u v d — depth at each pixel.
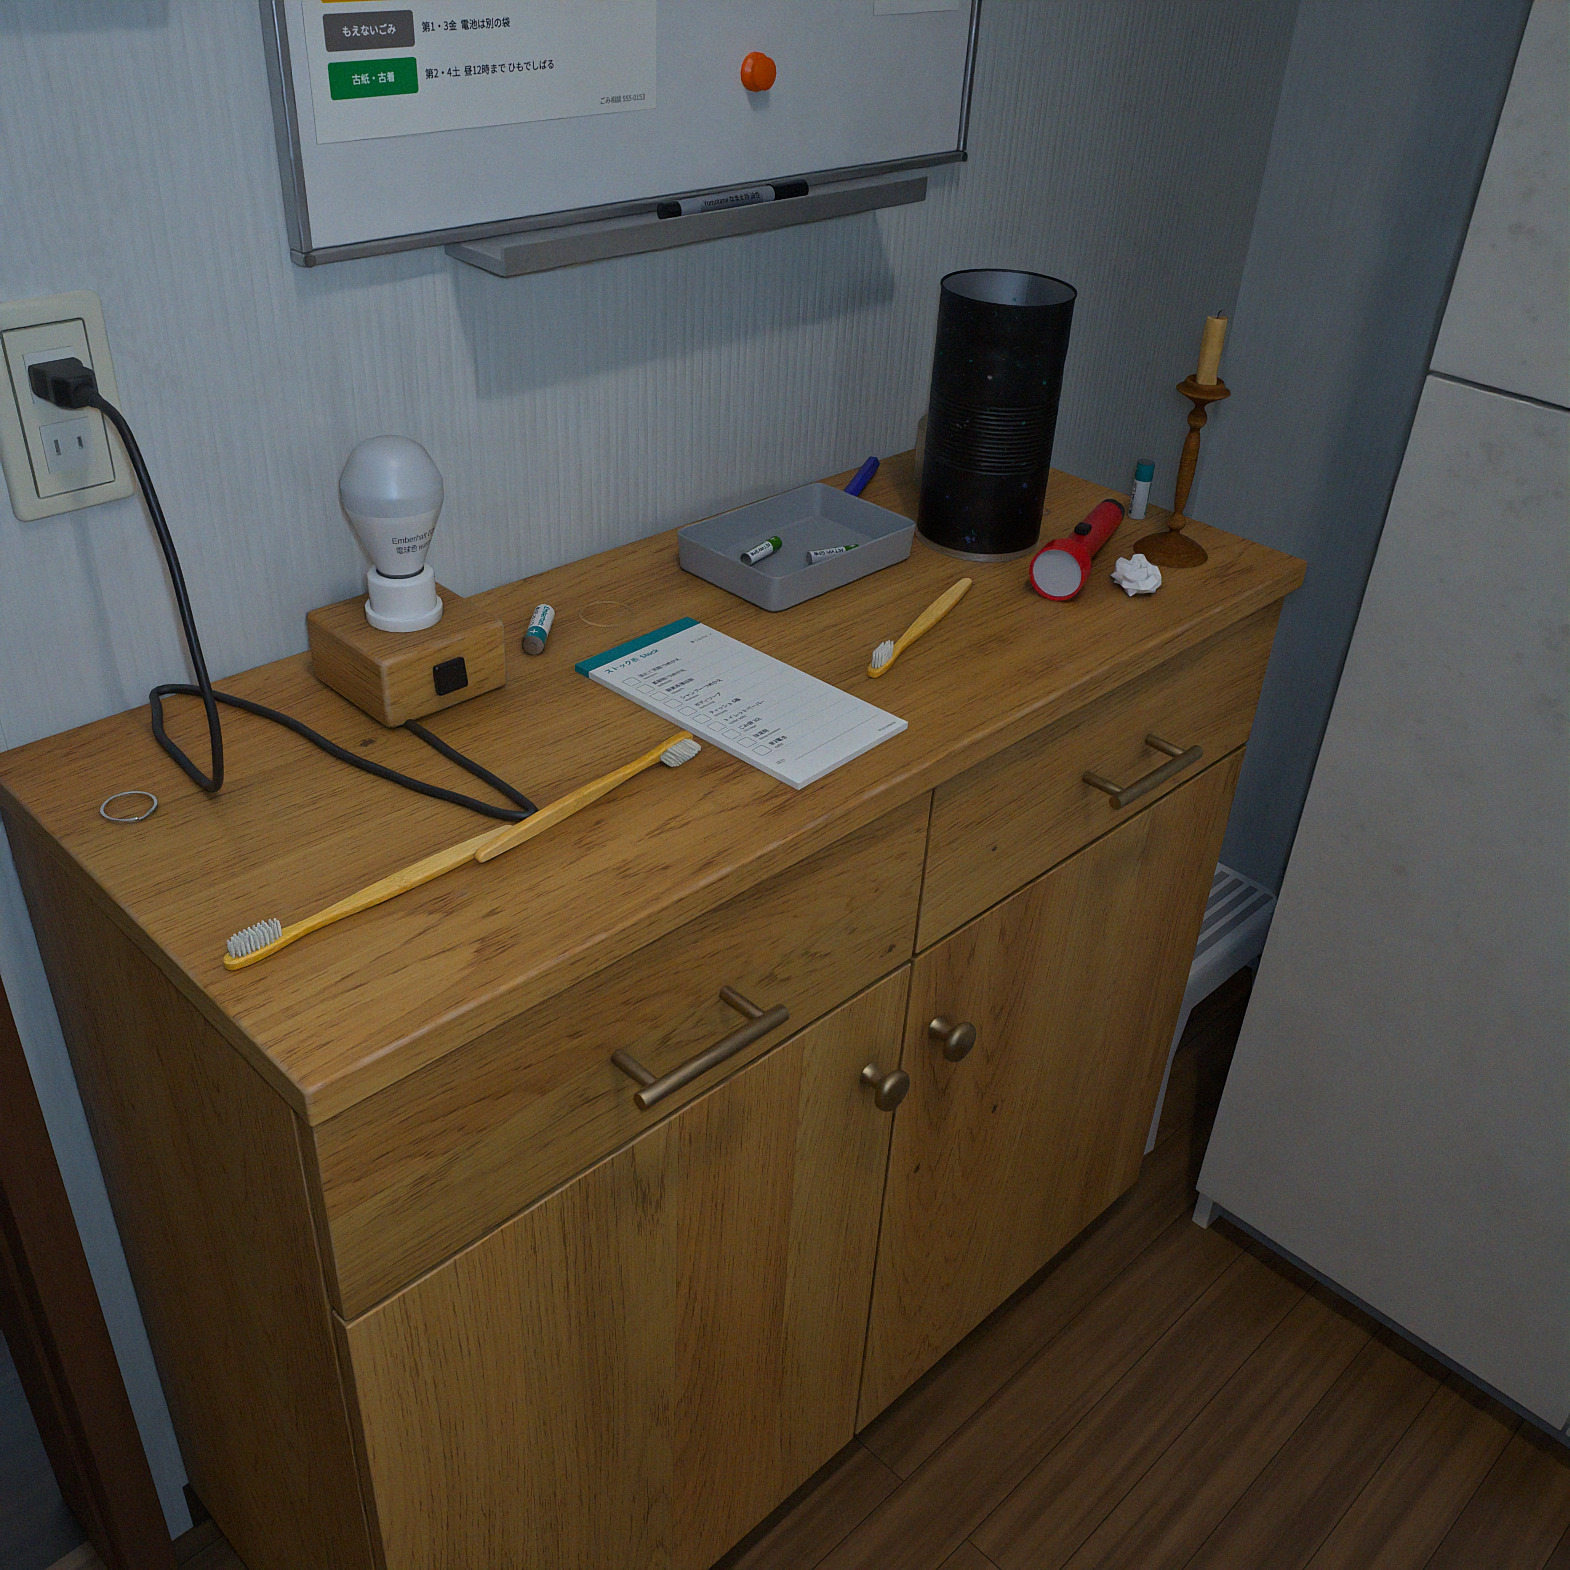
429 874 0.807
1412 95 1.515
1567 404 1.083
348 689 0.950
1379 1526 1.386
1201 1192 1.626
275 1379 0.928
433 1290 0.820
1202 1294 1.594
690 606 1.100
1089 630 1.101
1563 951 1.234
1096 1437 1.447
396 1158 0.753
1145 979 1.388
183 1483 1.296
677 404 1.178
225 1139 0.813
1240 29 1.505
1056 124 1.363
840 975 0.990
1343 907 1.369
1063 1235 1.527
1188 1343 1.542
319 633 0.951
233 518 0.950
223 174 0.856
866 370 1.320
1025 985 1.204
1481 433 1.133
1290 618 1.822
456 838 0.844
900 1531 1.358
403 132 0.909
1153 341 1.634
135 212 0.831
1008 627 1.098
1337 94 1.566
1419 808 1.280
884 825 0.950
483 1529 0.963
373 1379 0.816
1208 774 1.290
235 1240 0.876
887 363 1.336
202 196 0.853
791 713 0.969
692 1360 1.069
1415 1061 1.373
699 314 1.155
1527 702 1.181
